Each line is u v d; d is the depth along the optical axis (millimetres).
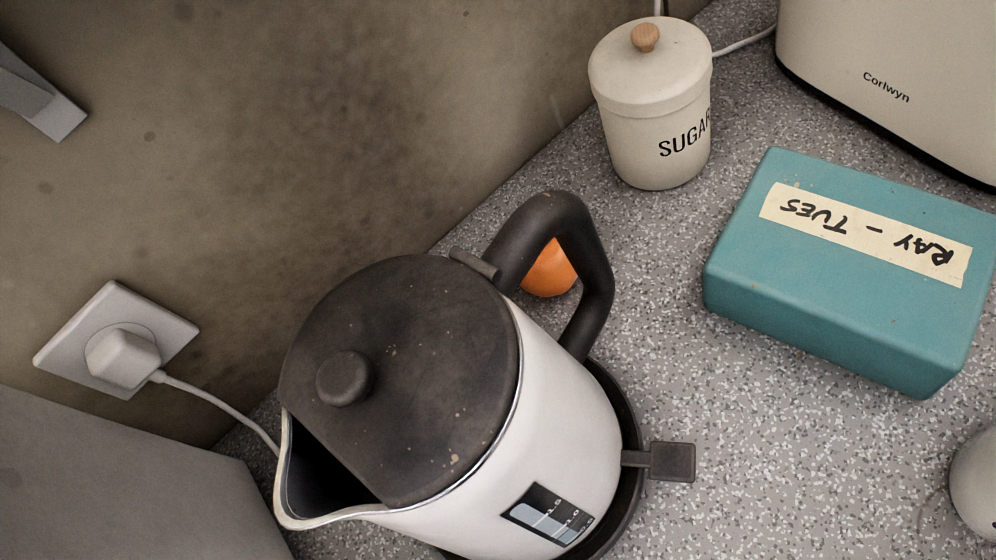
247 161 378
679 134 438
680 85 397
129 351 367
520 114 519
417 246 540
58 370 362
